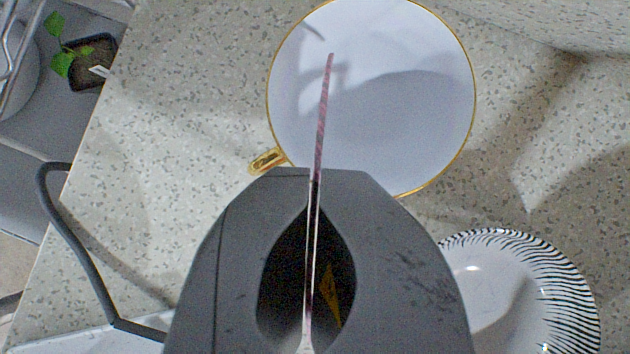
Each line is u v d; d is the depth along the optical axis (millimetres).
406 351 93
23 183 675
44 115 677
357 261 112
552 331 255
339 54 248
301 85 243
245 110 282
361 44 245
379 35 237
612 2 210
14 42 624
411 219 128
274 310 133
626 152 272
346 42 242
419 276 108
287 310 147
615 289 270
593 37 246
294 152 217
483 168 275
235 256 111
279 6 283
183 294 101
